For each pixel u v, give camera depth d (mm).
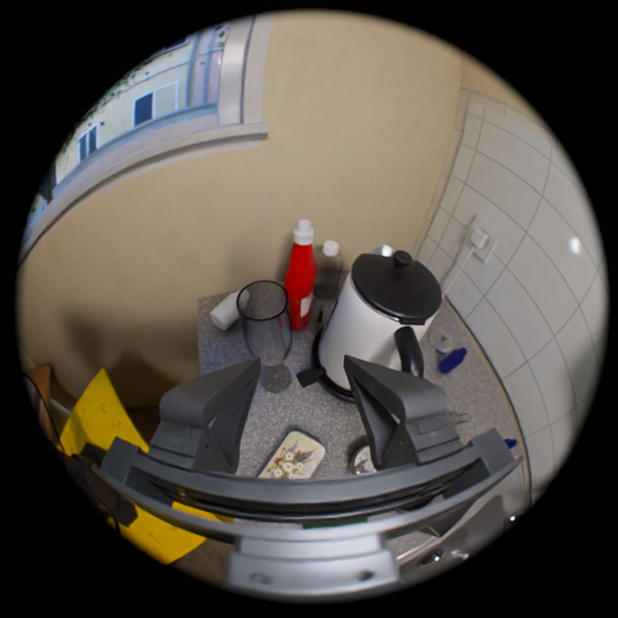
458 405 347
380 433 92
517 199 254
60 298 285
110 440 226
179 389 72
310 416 333
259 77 191
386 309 208
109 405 274
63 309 312
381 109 285
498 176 277
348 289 248
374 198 462
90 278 323
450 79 190
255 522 203
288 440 286
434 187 474
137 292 425
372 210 489
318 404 348
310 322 456
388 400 79
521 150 175
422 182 454
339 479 51
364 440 309
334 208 456
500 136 208
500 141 217
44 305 242
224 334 419
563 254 174
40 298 216
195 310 549
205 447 60
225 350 397
